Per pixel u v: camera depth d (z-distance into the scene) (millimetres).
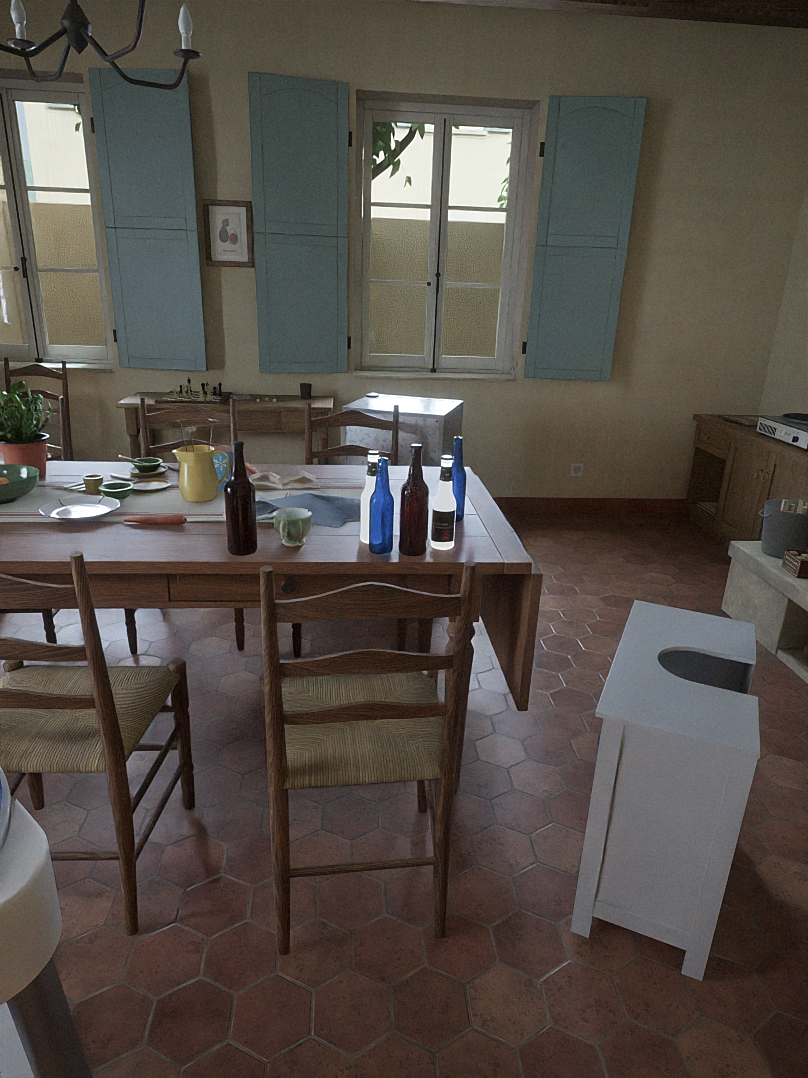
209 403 3819
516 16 3642
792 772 2183
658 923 1508
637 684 1500
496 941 1582
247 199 3842
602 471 4552
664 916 1502
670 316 4239
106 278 3925
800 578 2794
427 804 1762
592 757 2219
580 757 2217
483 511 2090
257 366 4154
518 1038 1379
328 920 1619
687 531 4370
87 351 4239
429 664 1321
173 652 2748
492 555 1749
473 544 1819
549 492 4574
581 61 3736
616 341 4267
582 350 4191
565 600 3335
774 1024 1423
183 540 1774
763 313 4276
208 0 3517
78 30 1639
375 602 1229
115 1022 1382
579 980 1500
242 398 4000
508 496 4562
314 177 3770
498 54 3695
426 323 4336
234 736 2258
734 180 4000
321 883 1718
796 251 4120
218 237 3880
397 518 2001
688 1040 1387
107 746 1411
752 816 1991
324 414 3895
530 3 3245
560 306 4116
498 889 1719
